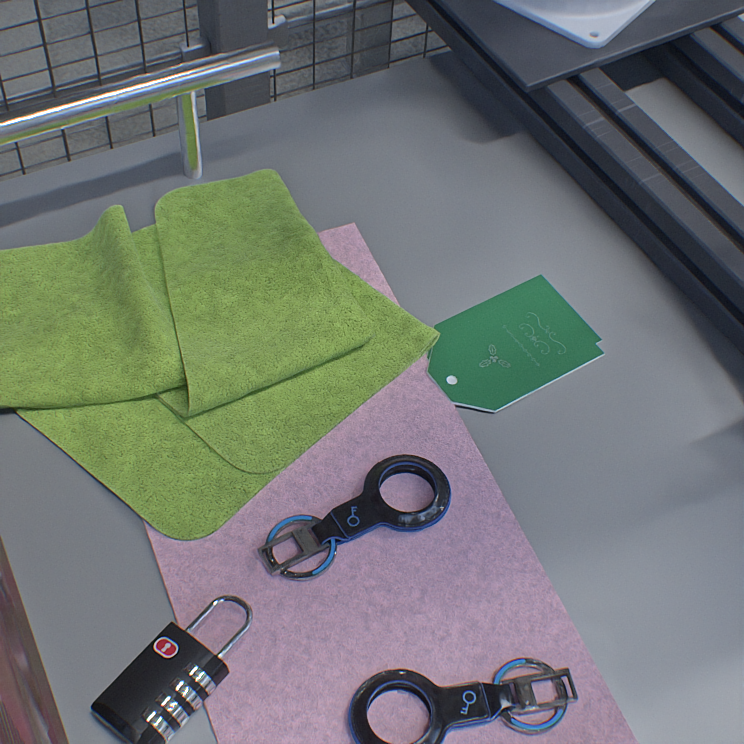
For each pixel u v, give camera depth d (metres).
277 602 0.527
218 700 0.499
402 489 0.566
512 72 0.691
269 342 0.598
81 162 0.695
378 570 0.539
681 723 0.504
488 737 0.495
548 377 0.612
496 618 0.528
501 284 0.652
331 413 0.587
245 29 1.264
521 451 0.585
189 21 1.811
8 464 0.567
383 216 0.679
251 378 0.584
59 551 0.540
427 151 0.714
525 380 0.609
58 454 0.572
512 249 0.668
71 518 0.551
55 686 0.502
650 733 0.501
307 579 0.533
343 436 0.583
